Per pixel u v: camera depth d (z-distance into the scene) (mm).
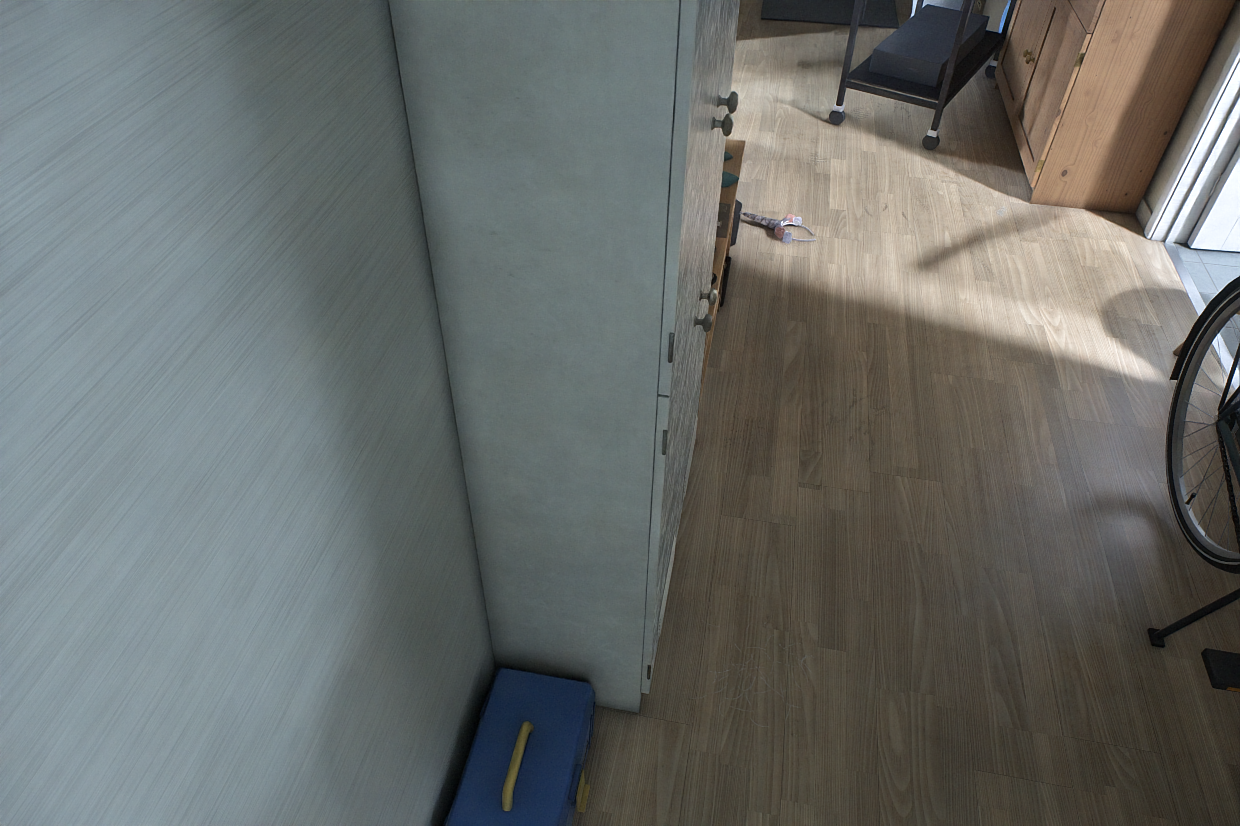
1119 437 2520
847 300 3002
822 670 1963
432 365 1233
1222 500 2346
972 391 2661
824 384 2680
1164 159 3282
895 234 3318
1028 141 3584
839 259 3189
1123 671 1968
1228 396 2654
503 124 1009
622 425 1302
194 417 704
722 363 2749
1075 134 3281
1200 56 3024
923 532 2257
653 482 1377
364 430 1034
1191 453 2252
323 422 927
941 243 3274
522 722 1665
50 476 562
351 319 959
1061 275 3125
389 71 968
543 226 1092
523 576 1619
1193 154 3066
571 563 1562
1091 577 2157
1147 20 2981
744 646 2006
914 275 3117
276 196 778
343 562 1027
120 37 569
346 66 870
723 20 1271
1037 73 3591
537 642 1767
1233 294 2114
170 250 647
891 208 3460
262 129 742
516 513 1495
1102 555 2207
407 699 1326
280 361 823
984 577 2154
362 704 1148
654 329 1168
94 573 614
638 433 1307
